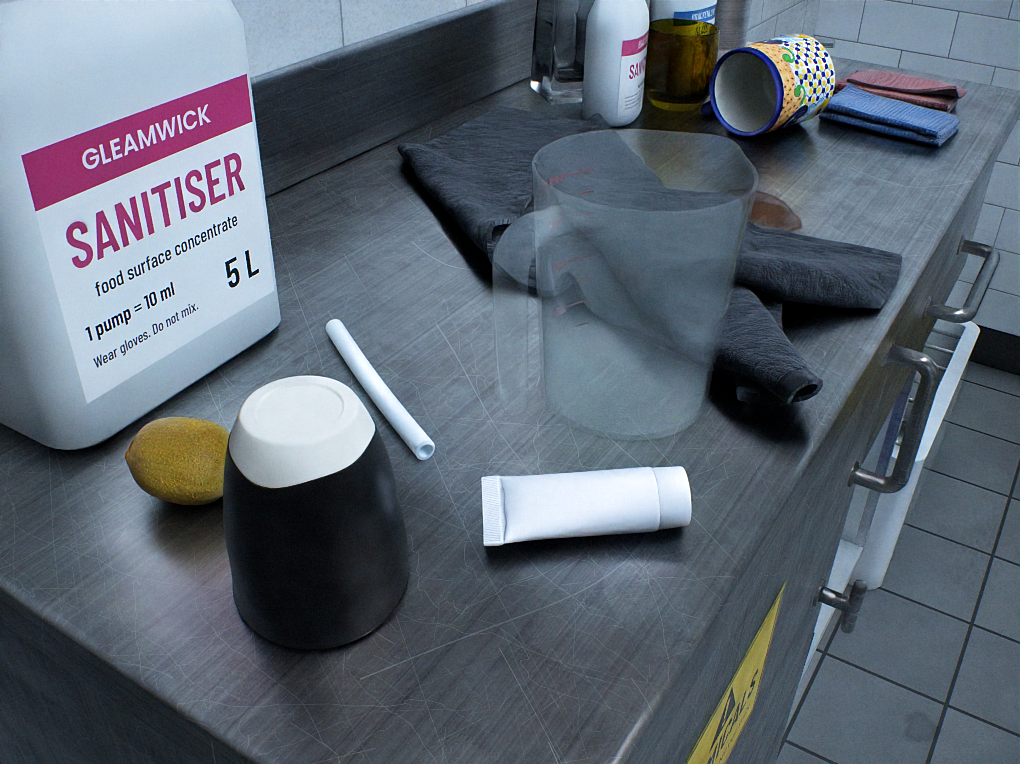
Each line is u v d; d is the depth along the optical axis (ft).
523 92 3.578
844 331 2.158
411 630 1.420
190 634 1.405
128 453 1.602
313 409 1.308
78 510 1.626
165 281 1.765
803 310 2.235
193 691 1.320
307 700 1.313
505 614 1.449
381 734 1.269
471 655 1.383
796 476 1.735
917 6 6.680
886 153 3.115
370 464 1.309
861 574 5.513
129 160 1.612
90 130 1.526
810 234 2.582
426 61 3.152
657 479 1.555
